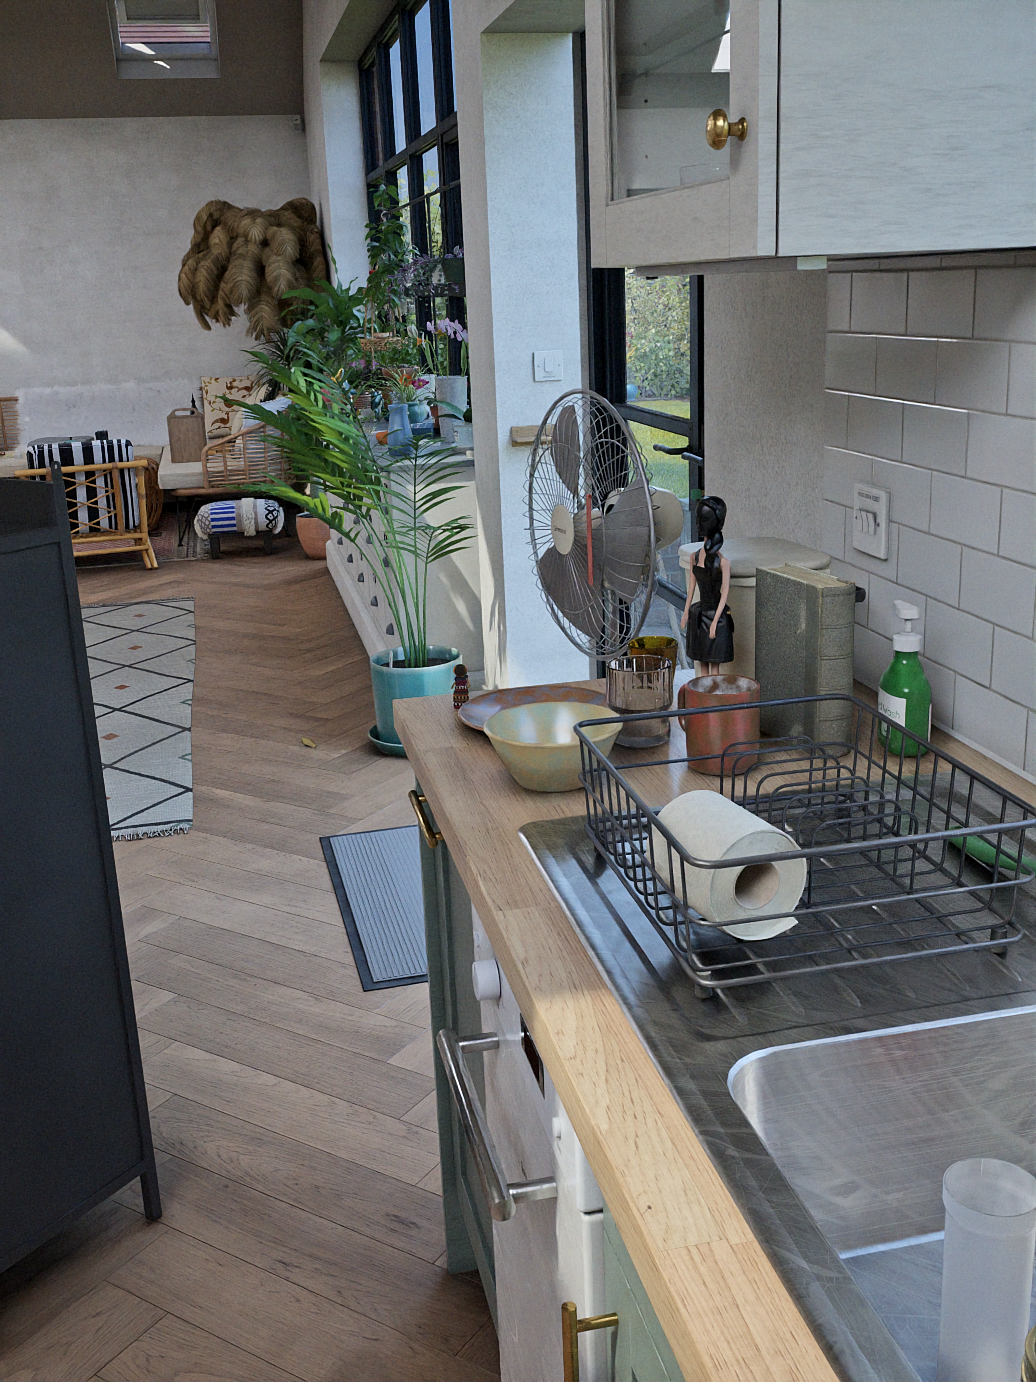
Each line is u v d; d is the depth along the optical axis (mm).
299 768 4348
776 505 2092
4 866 1912
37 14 8616
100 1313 2046
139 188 9505
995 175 1253
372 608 5599
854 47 1195
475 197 4079
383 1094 2571
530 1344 1412
